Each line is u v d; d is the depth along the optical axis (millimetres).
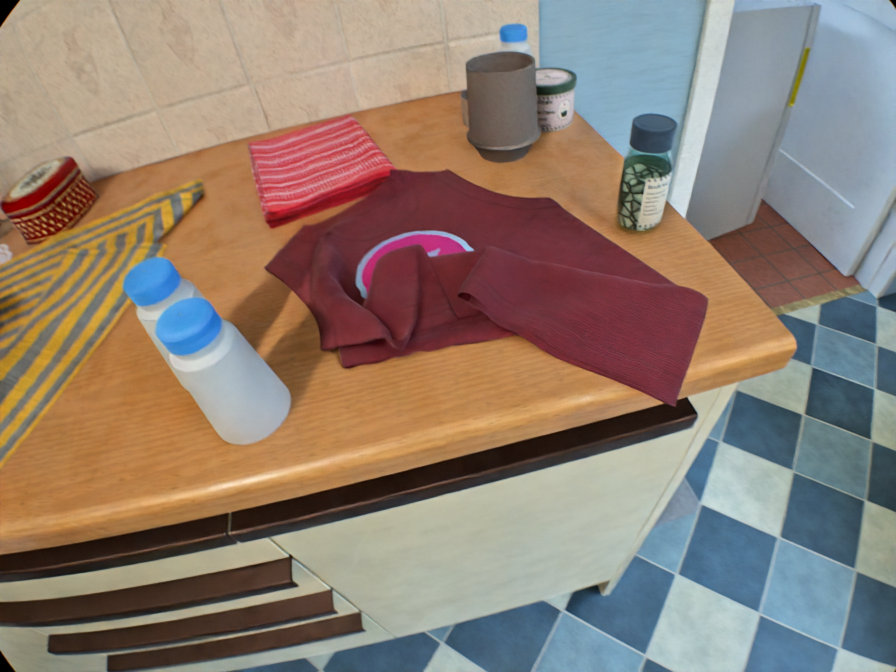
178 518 336
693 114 854
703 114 858
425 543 541
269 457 336
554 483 494
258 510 381
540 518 563
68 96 608
